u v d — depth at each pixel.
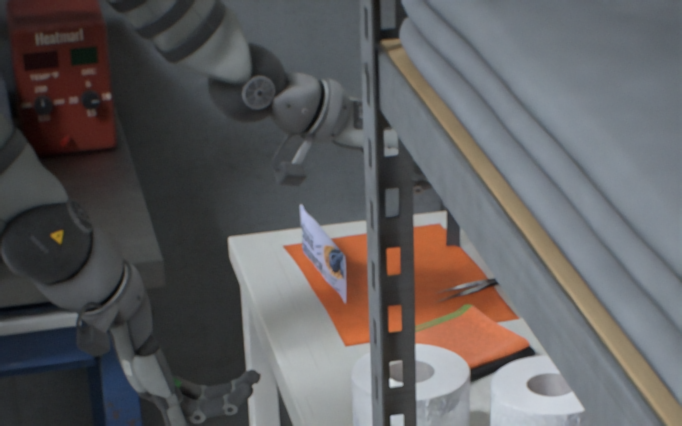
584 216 0.965
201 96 2.923
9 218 1.536
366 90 1.361
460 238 2.194
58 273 1.553
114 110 2.701
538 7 1.122
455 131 1.183
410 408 1.521
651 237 0.856
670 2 1.141
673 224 0.842
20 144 1.516
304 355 1.967
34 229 1.530
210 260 3.067
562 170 0.993
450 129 1.186
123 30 2.841
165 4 1.689
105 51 2.647
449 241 2.192
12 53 2.623
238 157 2.988
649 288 0.877
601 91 0.990
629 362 0.904
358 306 2.064
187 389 1.723
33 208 1.537
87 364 2.479
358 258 2.176
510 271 1.058
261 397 2.312
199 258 3.061
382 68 1.320
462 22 1.136
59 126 2.686
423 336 1.970
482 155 1.145
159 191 2.986
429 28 1.225
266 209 3.045
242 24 2.880
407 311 1.476
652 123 0.944
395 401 1.515
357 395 1.714
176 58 1.730
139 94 2.898
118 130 2.794
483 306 2.055
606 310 0.943
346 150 3.026
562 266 1.002
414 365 1.502
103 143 2.714
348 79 2.965
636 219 0.874
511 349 1.928
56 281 1.585
